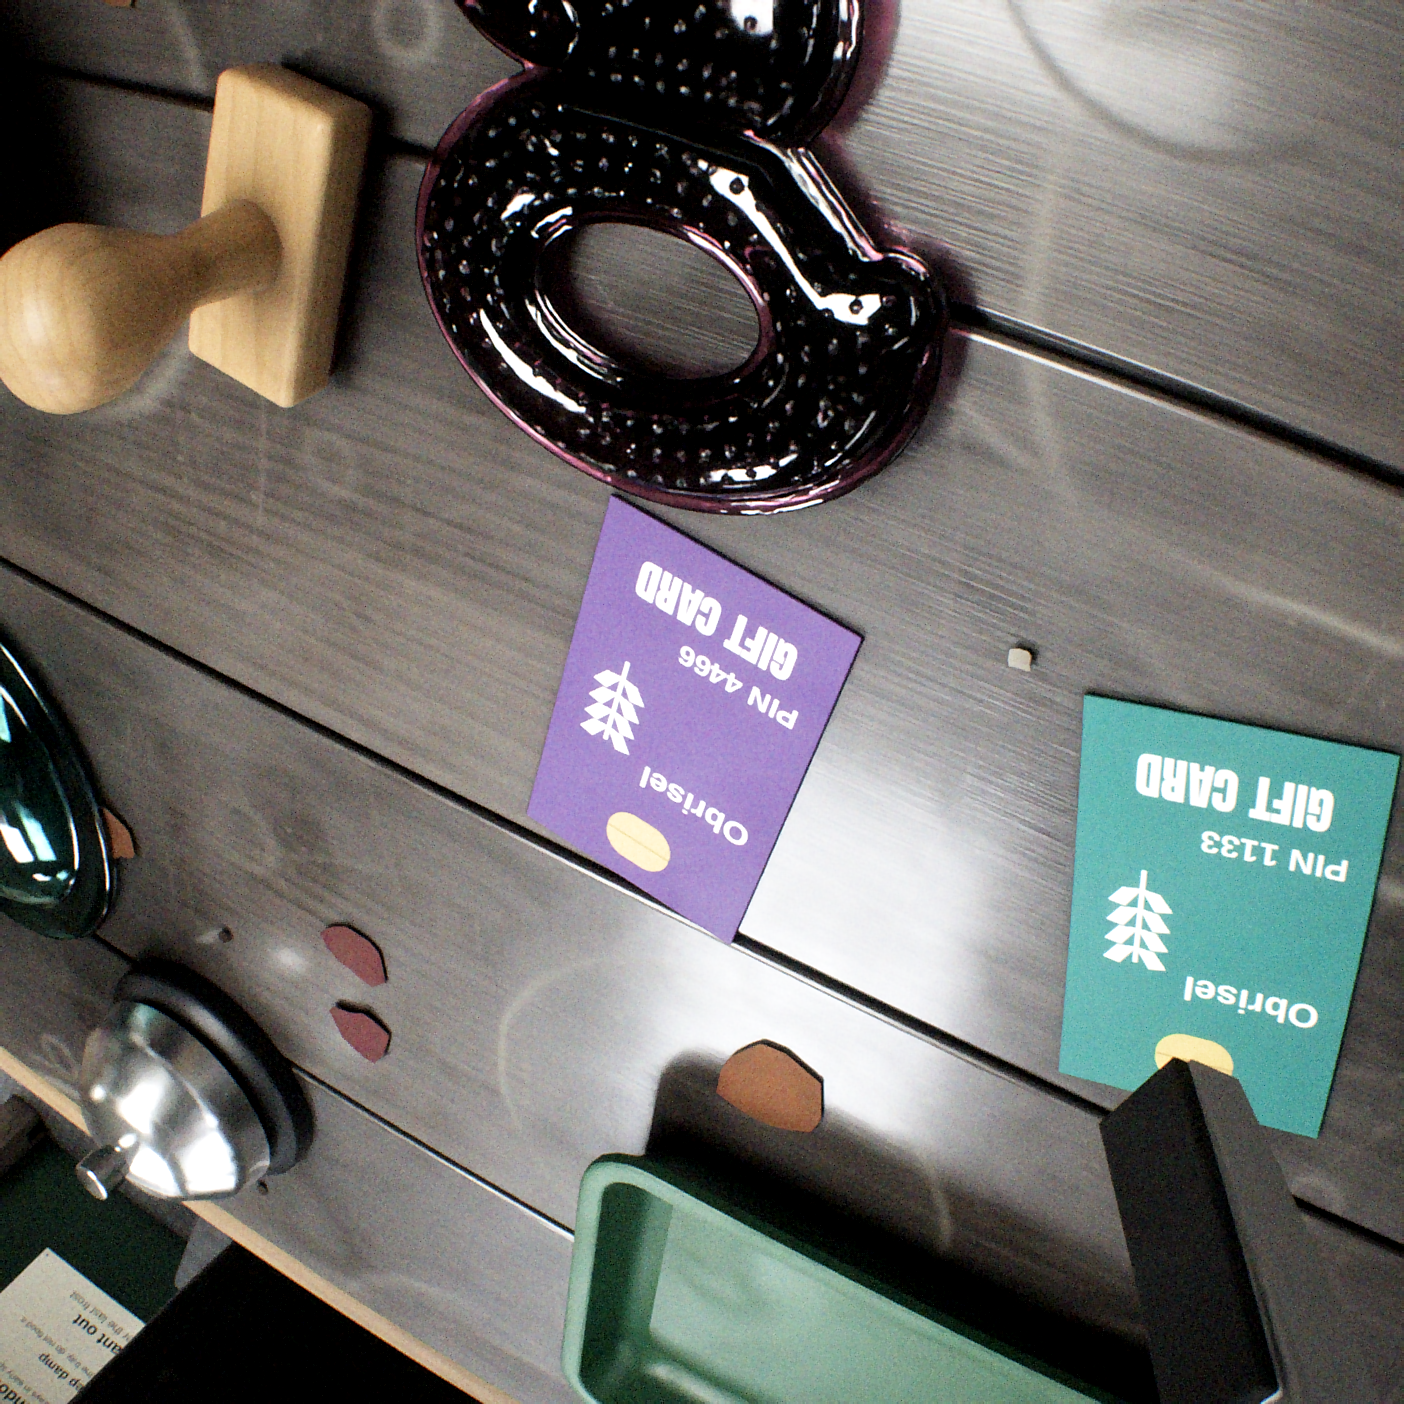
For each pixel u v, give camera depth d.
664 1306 0.399
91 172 0.295
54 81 0.287
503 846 0.336
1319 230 0.185
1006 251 0.210
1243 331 0.199
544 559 0.287
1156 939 0.258
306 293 0.261
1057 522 0.229
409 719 0.330
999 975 0.282
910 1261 0.340
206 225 0.246
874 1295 0.317
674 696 0.286
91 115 0.286
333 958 0.397
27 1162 3.140
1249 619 0.221
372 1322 0.514
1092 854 0.256
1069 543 0.230
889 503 0.243
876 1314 0.352
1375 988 0.241
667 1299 0.396
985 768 0.260
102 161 0.292
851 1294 0.321
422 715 0.328
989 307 0.216
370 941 0.383
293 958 0.408
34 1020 0.535
